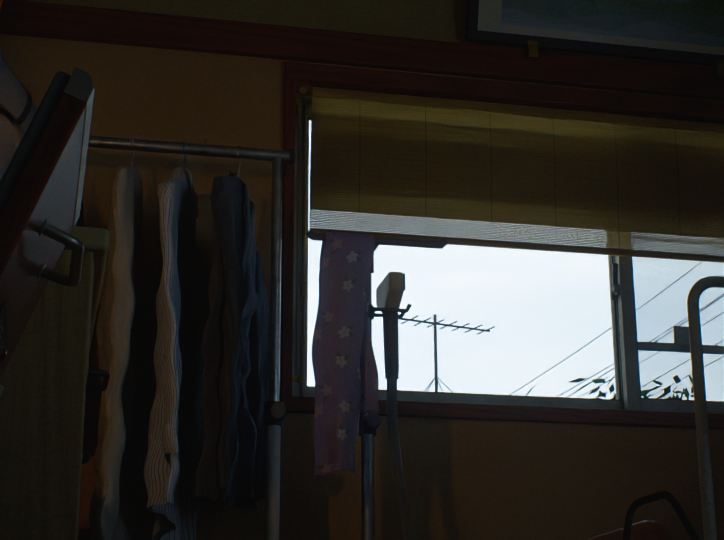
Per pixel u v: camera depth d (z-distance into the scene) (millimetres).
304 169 3486
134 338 3006
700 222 3712
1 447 1518
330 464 2918
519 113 3665
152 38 3464
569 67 3703
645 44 3763
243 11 3564
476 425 3382
